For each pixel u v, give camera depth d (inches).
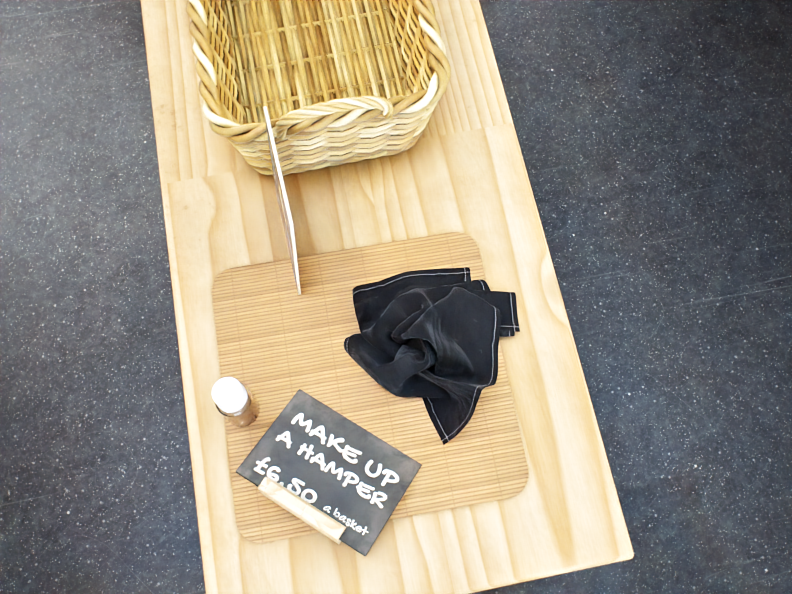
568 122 74.06
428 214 36.22
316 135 33.22
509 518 31.82
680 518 62.35
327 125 32.23
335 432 32.44
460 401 32.51
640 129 73.81
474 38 39.37
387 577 31.09
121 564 61.23
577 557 31.33
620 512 31.92
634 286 68.71
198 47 33.27
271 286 34.93
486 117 37.89
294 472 31.24
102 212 71.04
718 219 70.80
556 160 72.75
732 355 66.69
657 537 61.88
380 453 32.24
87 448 64.15
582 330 67.41
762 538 61.85
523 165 37.07
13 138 73.52
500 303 34.58
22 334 67.31
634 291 68.56
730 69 75.96
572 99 74.88
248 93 37.91
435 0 40.12
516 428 32.87
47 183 71.99
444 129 37.67
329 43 38.95
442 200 36.45
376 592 30.91
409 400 33.26
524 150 73.09
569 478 32.34
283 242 35.76
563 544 31.49
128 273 69.12
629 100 74.84
